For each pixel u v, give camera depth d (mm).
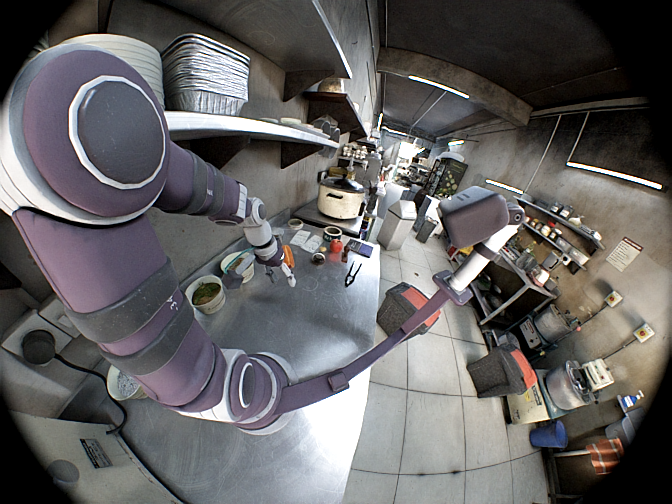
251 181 513
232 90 140
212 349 79
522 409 452
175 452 101
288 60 309
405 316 969
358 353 366
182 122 87
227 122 132
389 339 273
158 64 56
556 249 854
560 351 527
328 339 387
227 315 381
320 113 649
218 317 368
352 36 619
